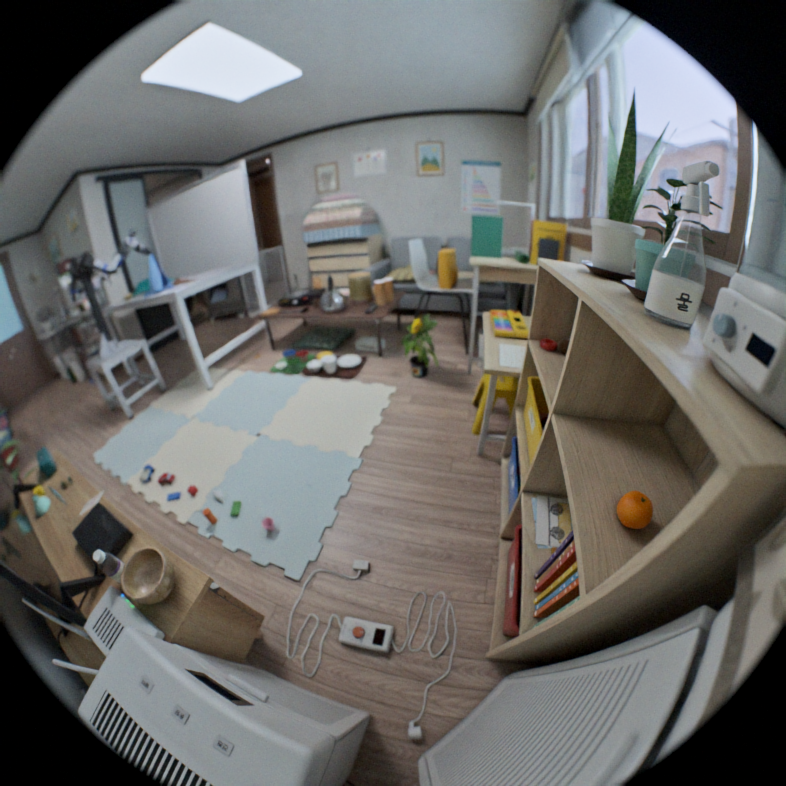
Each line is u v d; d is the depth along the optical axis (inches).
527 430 33.77
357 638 24.91
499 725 10.69
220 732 5.90
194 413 63.35
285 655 23.52
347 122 91.01
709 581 6.52
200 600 16.03
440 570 32.83
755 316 4.39
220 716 6.58
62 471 24.78
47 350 91.10
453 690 20.20
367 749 15.04
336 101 69.06
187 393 71.82
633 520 11.43
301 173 110.69
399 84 59.52
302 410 62.50
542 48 31.50
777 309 3.56
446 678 21.43
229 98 50.00
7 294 60.93
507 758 6.41
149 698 6.14
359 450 51.64
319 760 6.31
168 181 108.79
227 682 10.82
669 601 8.05
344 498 43.37
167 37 16.16
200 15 14.49
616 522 12.75
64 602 8.95
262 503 41.93
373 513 40.92
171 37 16.71
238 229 76.76
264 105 61.36
